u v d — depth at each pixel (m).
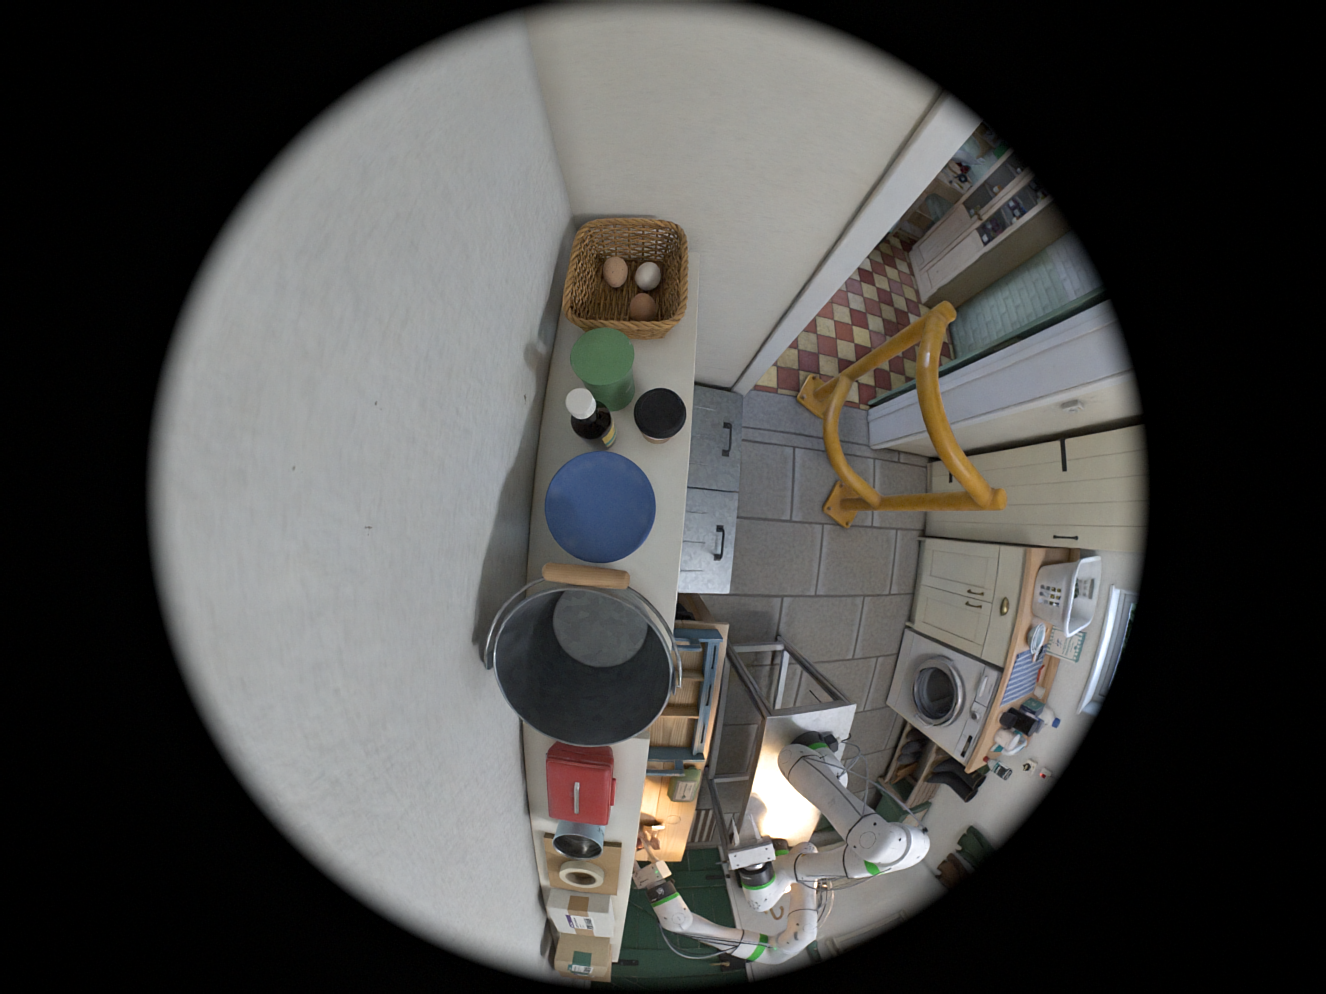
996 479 1.201
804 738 0.924
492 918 0.191
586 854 0.368
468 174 0.175
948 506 0.951
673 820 0.943
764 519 1.788
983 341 1.535
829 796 0.546
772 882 0.470
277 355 0.085
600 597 0.455
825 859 0.478
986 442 1.251
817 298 0.591
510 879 0.288
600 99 0.230
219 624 0.057
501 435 0.355
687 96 0.222
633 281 0.489
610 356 0.359
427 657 0.222
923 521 1.789
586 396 0.319
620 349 0.361
